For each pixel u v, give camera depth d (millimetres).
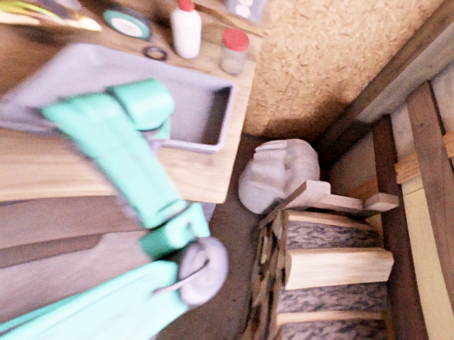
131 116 425
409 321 899
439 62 1029
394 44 1113
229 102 777
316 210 1696
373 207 1033
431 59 1016
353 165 1545
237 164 1617
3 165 587
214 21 849
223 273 440
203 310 1236
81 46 679
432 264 887
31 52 697
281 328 801
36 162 597
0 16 686
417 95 1134
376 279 953
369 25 1035
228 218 1447
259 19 794
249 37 899
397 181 1115
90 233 1045
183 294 380
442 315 826
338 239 987
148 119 451
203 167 703
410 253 971
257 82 1316
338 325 866
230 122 803
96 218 1065
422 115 1073
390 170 1174
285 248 894
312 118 1583
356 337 871
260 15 783
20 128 585
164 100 450
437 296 849
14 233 1016
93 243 1202
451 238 819
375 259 933
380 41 1100
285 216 1023
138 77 748
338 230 1010
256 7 749
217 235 1385
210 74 857
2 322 1118
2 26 709
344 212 1201
